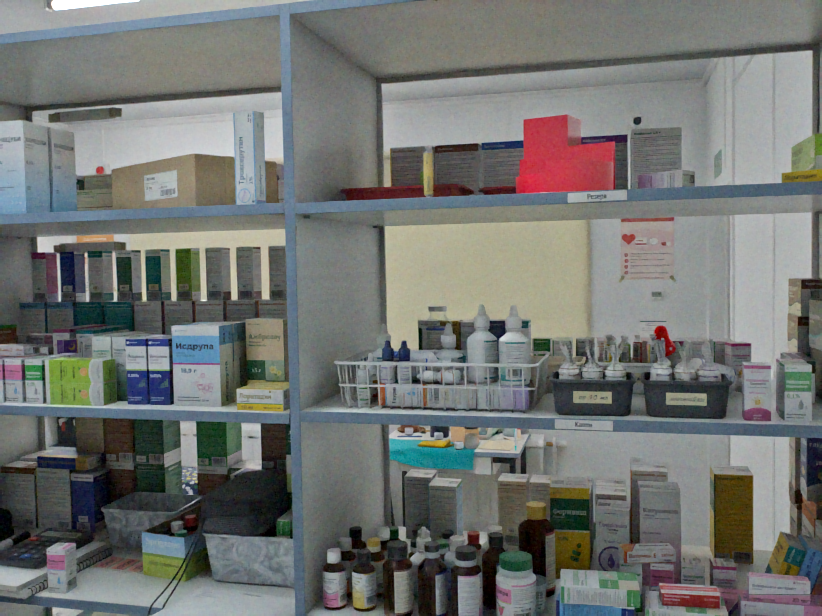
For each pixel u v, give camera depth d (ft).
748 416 3.385
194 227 4.852
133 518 4.918
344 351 4.447
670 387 3.461
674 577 4.115
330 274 4.241
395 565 3.811
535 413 3.643
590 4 3.686
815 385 3.749
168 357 4.117
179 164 4.138
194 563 4.478
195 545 4.249
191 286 5.307
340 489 4.367
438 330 4.614
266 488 4.475
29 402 4.269
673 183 3.702
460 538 3.975
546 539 3.999
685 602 3.516
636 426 3.441
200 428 5.231
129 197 4.491
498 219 4.569
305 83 3.924
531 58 4.634
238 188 3.954
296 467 3.843
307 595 3.899
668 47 4.453
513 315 3.712
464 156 4.765
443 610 3.789
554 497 4.241
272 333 4.193
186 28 3.932
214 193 4.138
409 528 4.930
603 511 4.188
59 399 4.214
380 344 4.133
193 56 4.448
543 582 4.010
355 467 4.615
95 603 4.161
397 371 3.829
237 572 4.353
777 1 3.695
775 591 3.511
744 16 3.913
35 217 4.139
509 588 3.664
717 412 3.421
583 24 3.993
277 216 3.985
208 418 3.948
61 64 4.564
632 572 3.836
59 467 5.311
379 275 5.103
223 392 4.079
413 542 4.199
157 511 5.274
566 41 4.293
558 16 3.856
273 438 5.105
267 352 4.205
